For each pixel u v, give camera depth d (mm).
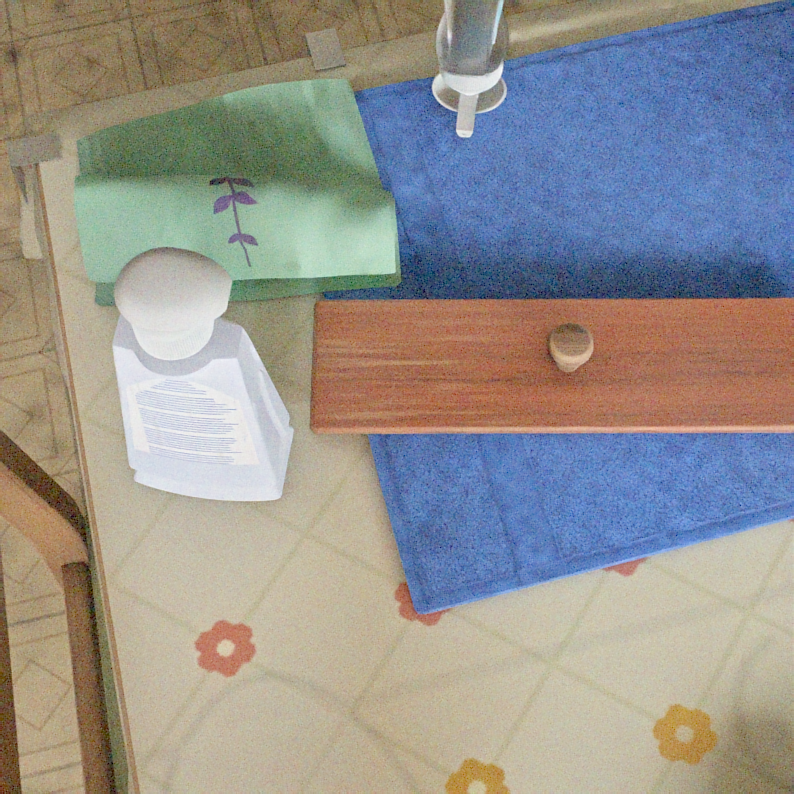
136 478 659
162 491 663
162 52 1704
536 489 656
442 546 643
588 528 646
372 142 754
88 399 687
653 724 607
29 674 1338
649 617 630
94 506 661
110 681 899
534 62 779
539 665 620
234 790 596
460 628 629
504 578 635
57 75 1689
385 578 641
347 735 607
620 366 675
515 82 772
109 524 655
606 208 731
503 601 634
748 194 734
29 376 1493
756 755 600
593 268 714
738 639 624
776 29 787
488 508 652
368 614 633
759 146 749
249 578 642
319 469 667
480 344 682
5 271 1557
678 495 653
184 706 614
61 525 924
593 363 676
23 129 1651
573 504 652
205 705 614
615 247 720
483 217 730
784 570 639
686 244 720
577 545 642
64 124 768
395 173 744
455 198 736
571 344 656
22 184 777
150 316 522
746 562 642
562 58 780
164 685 618
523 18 800
